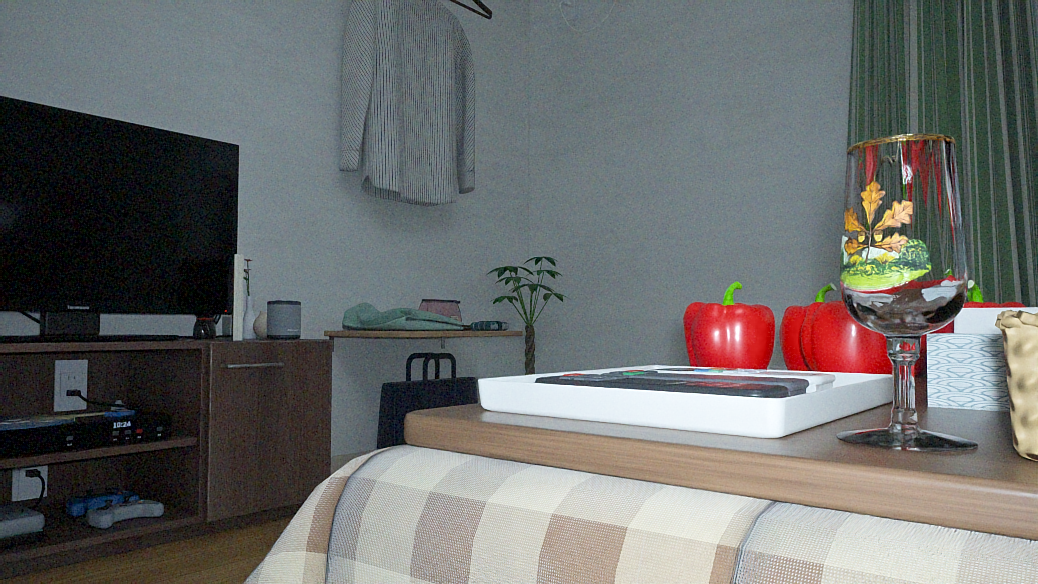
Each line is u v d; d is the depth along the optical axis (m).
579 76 3.030
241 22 2.155
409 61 2.493
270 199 2.216
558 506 0.385
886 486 0.315
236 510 1.681
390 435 2.261
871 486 0.318
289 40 2.278
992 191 2.015
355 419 2.441
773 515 0.333
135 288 1.677
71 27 1.805
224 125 2.107
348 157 2.320
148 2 1.949
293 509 1.864
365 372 2.478
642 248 2.818
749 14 2.579
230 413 1.675
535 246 3.146
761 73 2.545
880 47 2.168
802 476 0.337
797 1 2.475
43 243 1.536
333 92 2.401
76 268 1.584
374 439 2.501
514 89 3.120
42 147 1.539
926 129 2.096
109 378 1.845
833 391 0.459
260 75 2.199
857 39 2.207
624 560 0.345
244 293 2.144
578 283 3.000
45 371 1.736
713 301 2.630
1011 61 1.974
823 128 2.408
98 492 1.820
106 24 1.867
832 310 0.645
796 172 2.459
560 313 3.052
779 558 0.307
